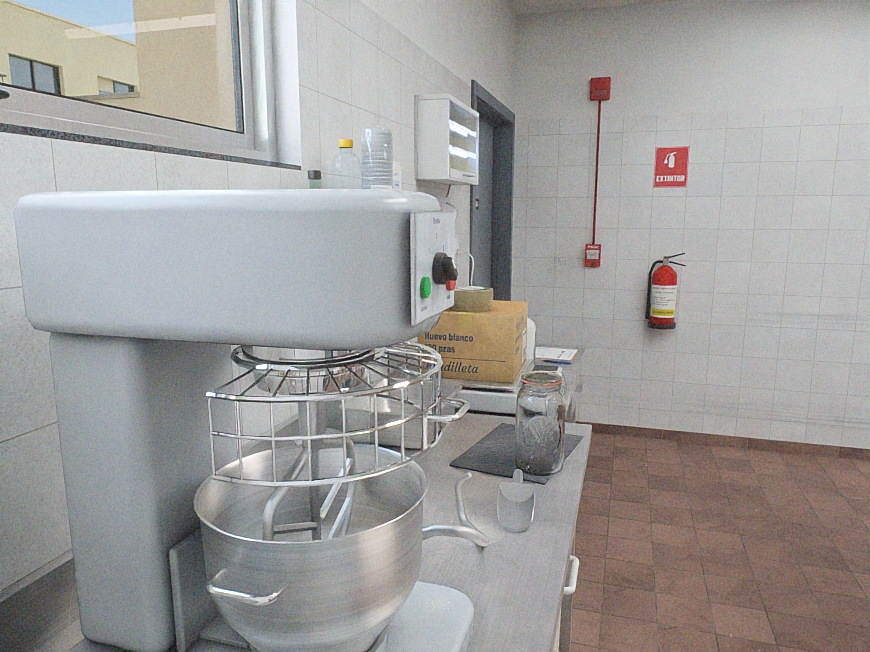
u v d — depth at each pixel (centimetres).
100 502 73.0
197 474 79.5
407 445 158.8
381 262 58.3
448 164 226.9
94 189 94.0
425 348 78.8
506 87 383.3
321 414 72.5
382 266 58.5
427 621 83.1
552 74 399.4
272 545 62.3
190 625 77.5
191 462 78.3
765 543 286.1
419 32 227.8
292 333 59.0
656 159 389.5
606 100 392.6
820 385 384.2
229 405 85.3
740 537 291.6
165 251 61.2
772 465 374.5
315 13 154.7
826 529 298.8
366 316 58.5
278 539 86.3
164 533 74.3
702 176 383.8
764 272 382.7
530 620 92.6
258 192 59.0
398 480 84.0
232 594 60.3
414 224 58.5
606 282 411.5
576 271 416.1
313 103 156.1
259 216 57.7
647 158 391.3
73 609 91.9
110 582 74.8
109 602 75.4
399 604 70.5
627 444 408.3
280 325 59.1
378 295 58.7
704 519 308.4
